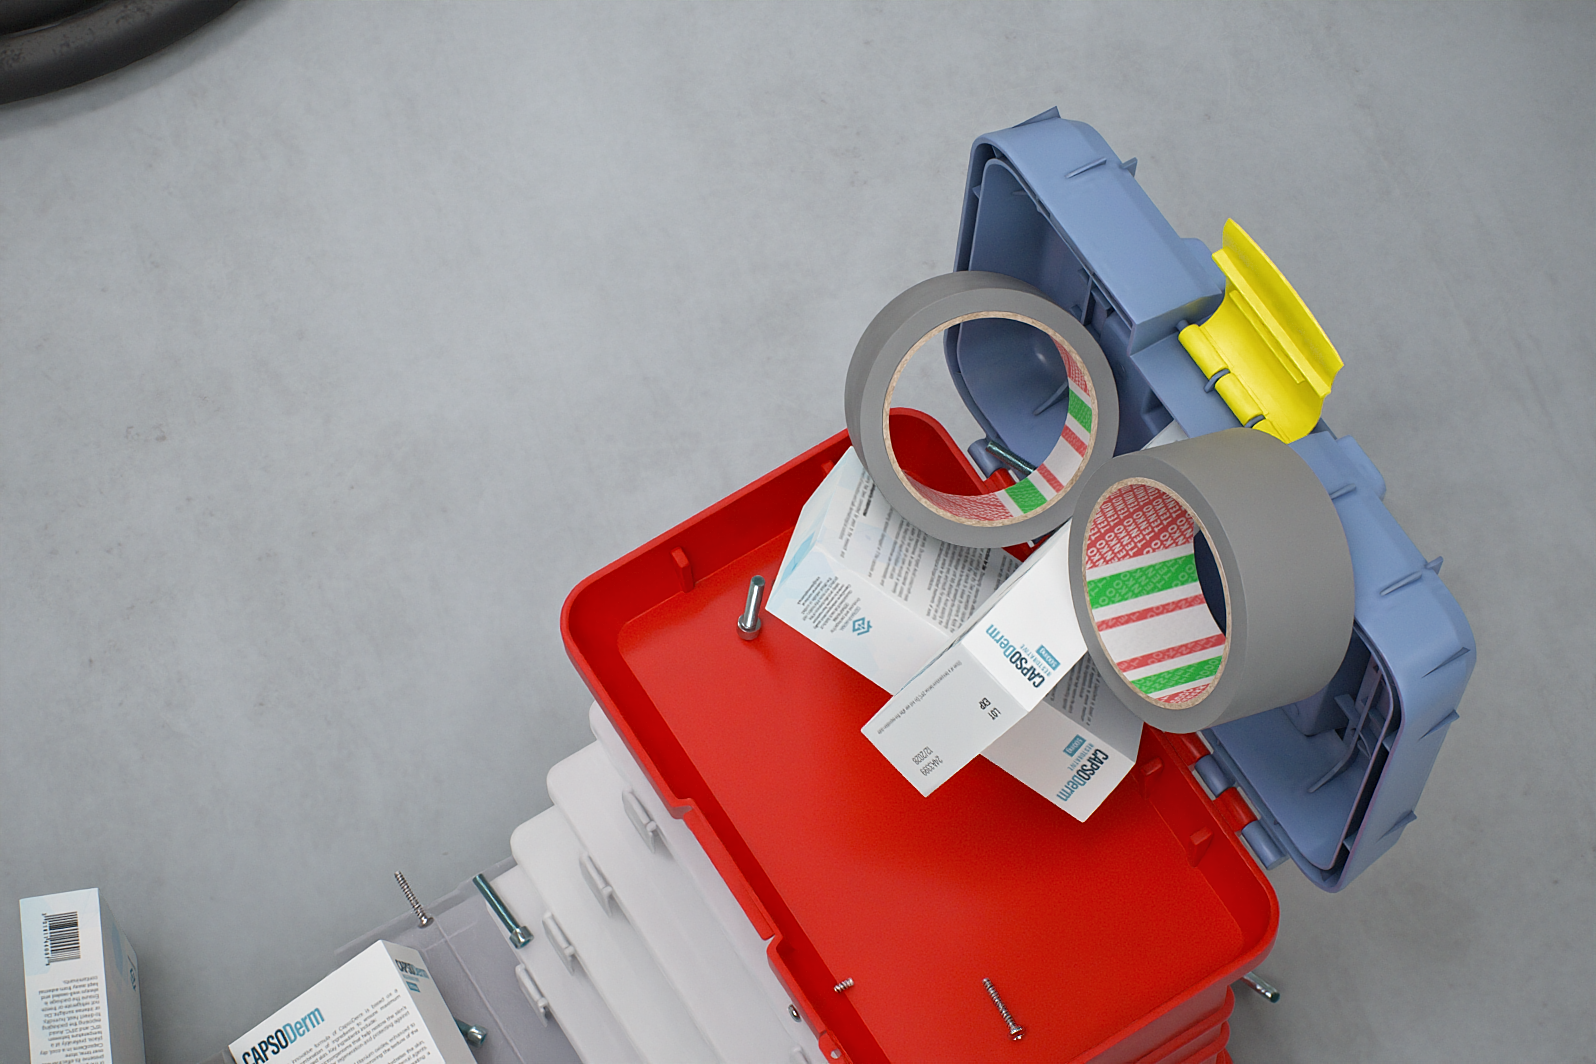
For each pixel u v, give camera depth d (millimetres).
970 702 1448
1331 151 1961
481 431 1914
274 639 1872
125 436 1922
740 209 1961
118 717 1858
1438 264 1932
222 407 1926
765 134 1979
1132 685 1434
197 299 1953
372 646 1868
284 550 1892
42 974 1714
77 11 2016
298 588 1883
